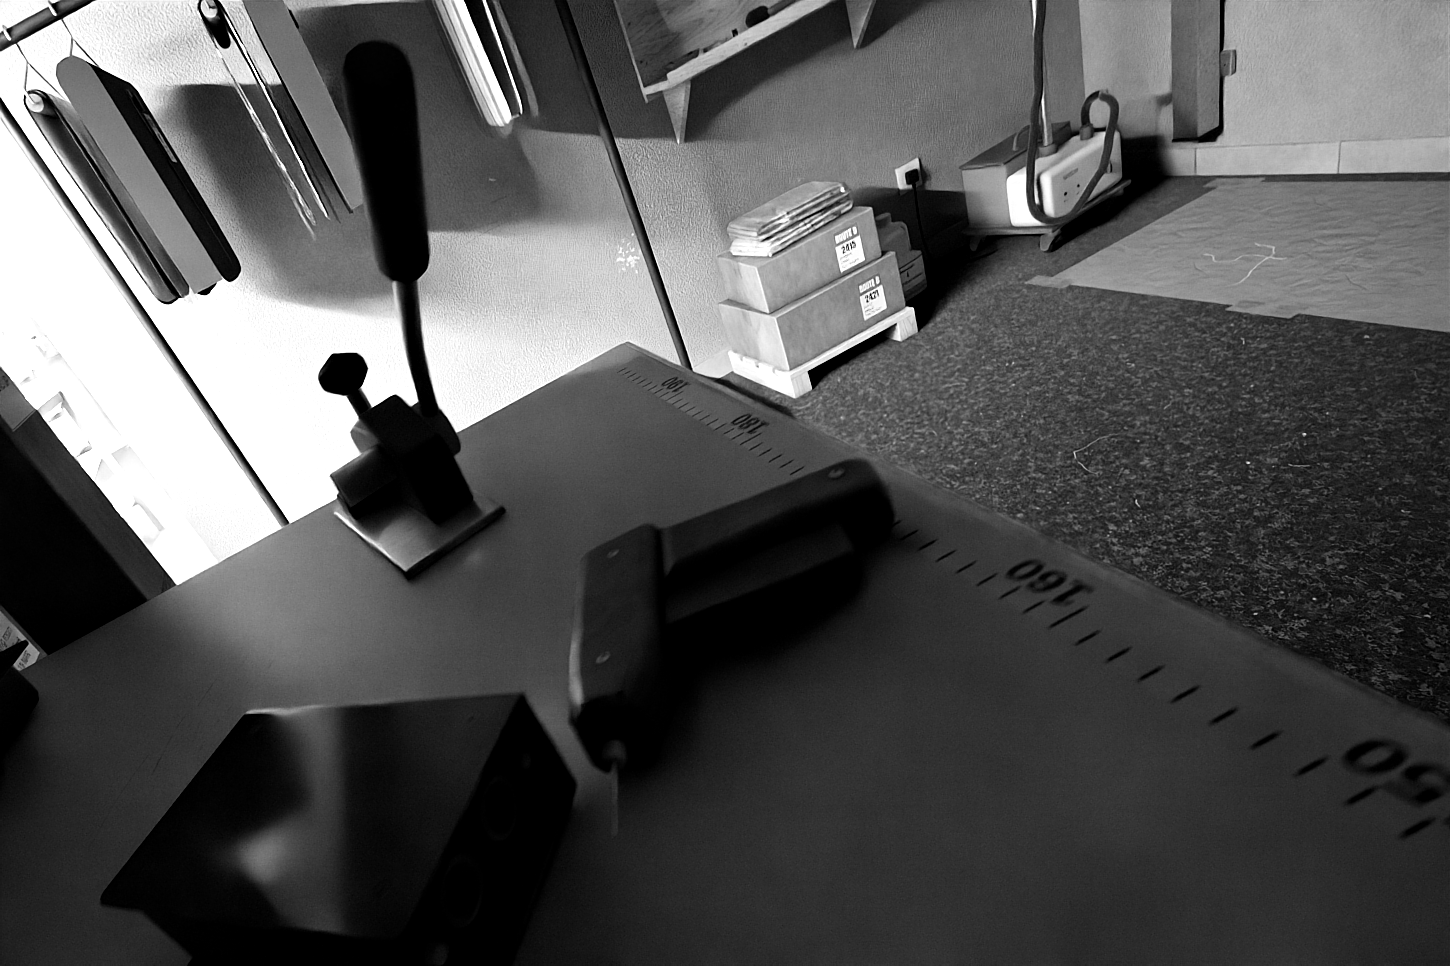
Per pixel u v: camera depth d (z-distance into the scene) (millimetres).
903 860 206
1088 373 1887
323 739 274
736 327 2579
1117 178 2413
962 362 2171
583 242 2493
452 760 235
